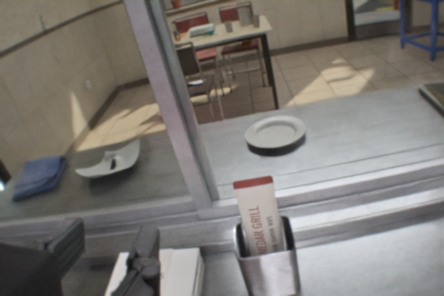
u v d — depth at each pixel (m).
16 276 0.072
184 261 0.491
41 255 0.084
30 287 0.071
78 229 0.187
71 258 0.178
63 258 0.167
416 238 0.466
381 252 0.465
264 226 0.420
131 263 0.157
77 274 0.567
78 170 0.811
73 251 0.180
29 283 0.071
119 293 0.125
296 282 0.428
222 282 0.494
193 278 0.459
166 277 0.469
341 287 0.435
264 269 0.408
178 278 0.464
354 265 0.460
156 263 0.153
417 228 0.481
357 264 0.460
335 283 0.443
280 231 0.429
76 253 0.186
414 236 0.470
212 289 0.486
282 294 0.442
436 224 0.475
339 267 0.464
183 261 0.491
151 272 0.147
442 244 0.441
